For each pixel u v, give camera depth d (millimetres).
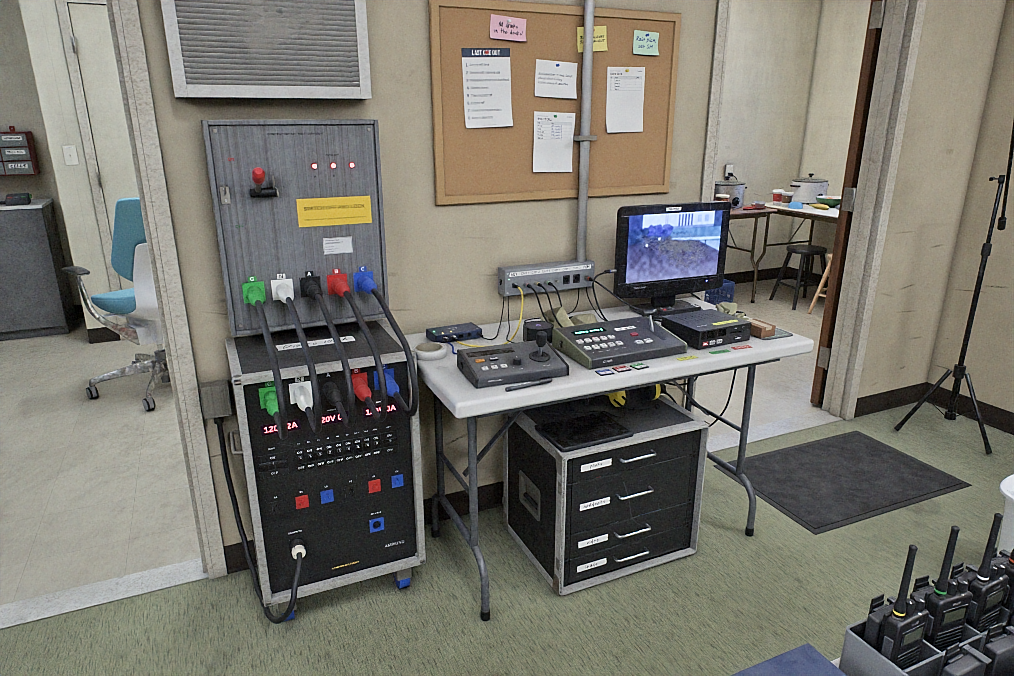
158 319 3449
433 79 2015
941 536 2395
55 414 3396
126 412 3417
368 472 1939
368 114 1982
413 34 1970
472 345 2073
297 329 1615
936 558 2276
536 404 1843
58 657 1866
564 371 1843
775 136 5738
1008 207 3052
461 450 2450
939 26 2829
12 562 2266
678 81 2384
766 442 3089
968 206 3209
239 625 1982
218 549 2162
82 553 2312
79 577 2191
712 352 2032
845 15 5359
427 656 1867
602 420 2138
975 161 3154
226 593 2116
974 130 3108
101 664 1842
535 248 2338
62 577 2191
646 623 1987
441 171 2105
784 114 5710
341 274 1918
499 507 2579
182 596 2103
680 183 2513
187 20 1663
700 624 1983
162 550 2327
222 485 2120
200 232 1886
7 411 3432
